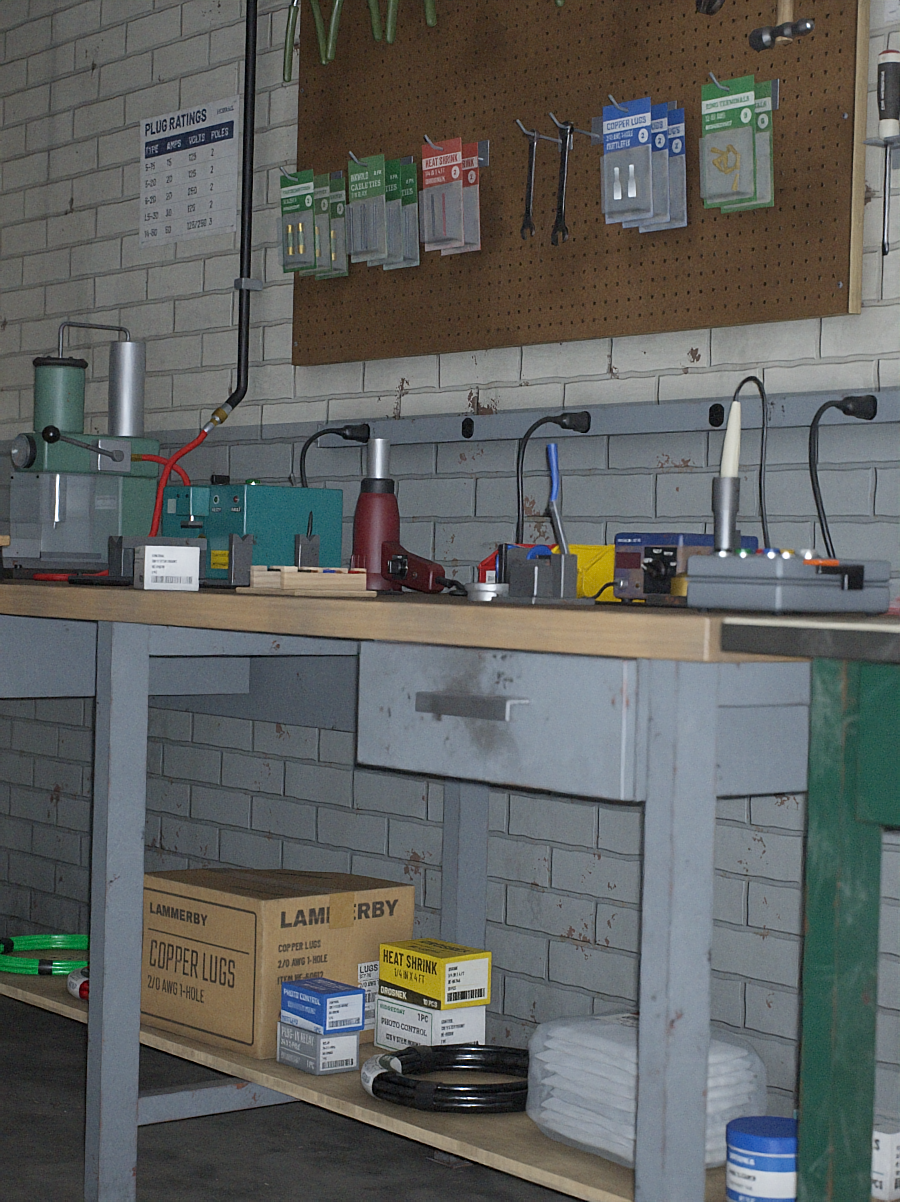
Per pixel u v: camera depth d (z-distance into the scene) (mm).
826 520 2880
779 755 2431
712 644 2158
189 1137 3656
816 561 2337
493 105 3609
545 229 3506
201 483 4339
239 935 3382
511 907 3597
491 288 3608
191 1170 3458
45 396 4186
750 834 3188
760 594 2365
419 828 3788
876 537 3012
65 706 4749
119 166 4598
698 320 3239
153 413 4482
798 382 3126
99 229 4660
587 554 3252
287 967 3372
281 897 3374
